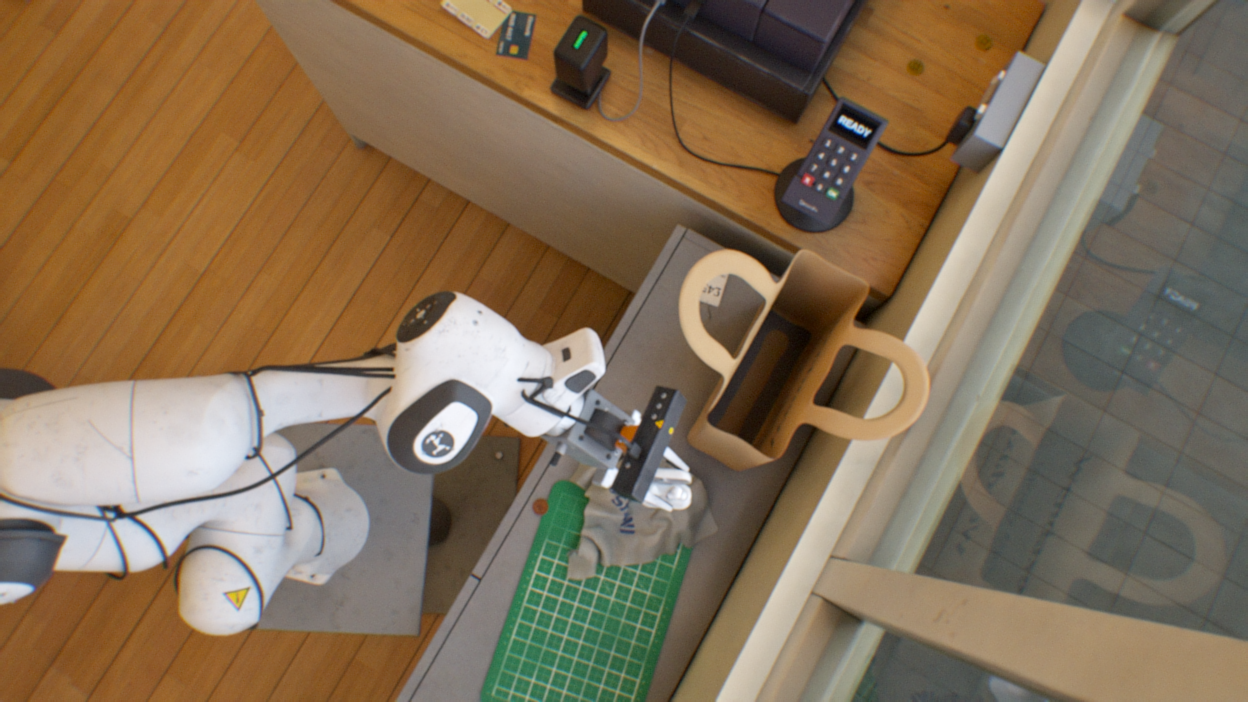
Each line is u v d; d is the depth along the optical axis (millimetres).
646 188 1486
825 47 1261
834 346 1109
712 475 1355
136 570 951
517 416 874
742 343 1352
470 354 820
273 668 2108
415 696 1288
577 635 1304
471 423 835
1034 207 1075
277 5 1646
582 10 1426
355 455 1429
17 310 2270
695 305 1032
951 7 1447
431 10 1436
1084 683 445
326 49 1730
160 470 731
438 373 820
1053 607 512
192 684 2099
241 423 789
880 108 1411
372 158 2361
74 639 2115
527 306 2287
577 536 1332
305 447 1431
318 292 2288
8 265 2292
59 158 2351
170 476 738
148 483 732
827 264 1117
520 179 1830
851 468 1071
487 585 1319
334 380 895
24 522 733
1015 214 1085
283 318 2273
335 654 2115
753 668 1025
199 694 2094
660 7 1318
